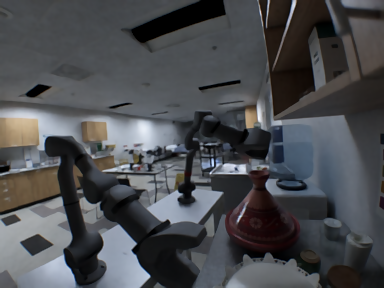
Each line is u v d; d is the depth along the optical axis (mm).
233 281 345
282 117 529
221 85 3790
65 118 4192
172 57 2219
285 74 638
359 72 120
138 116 7396
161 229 280
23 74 1914
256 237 453
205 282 401
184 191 943
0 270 1056
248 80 3483
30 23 1042
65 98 3463
